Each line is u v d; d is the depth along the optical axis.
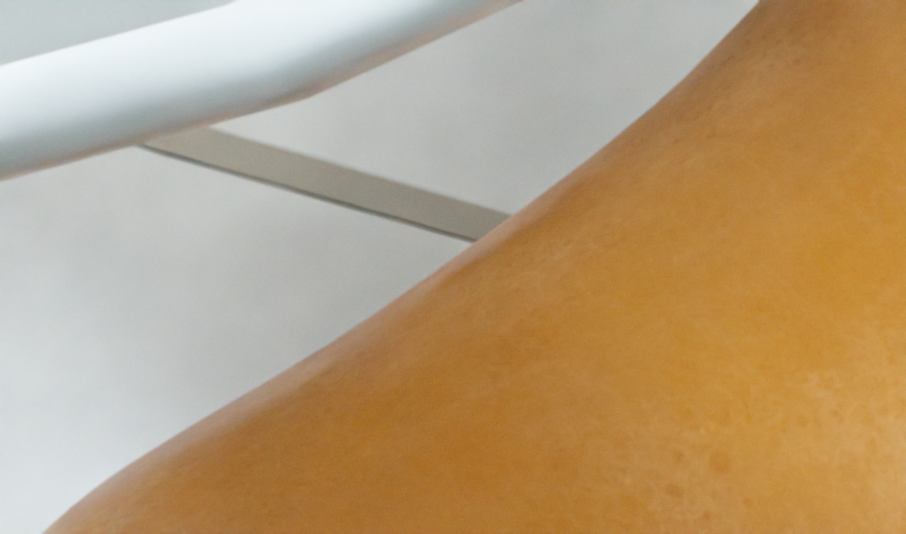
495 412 0.105
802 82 0.114
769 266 0.107
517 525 0.100
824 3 0.117
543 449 0.102
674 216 0.111
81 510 0.112
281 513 0.103
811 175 0.110
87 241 0.176
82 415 0.179
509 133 0.178
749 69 0.117
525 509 0.100
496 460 0.102
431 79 0.176
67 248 0.176
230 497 0.105
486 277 0.114
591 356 0.106
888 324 0.106
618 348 0.106
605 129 0.179
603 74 0.178
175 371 0.179
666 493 0.101
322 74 0.059
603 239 0.111
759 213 0.109
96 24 0.056
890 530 0.105
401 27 0.058
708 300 0.107
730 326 0.106
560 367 0.106
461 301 0.113
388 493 0.102
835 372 0.105
